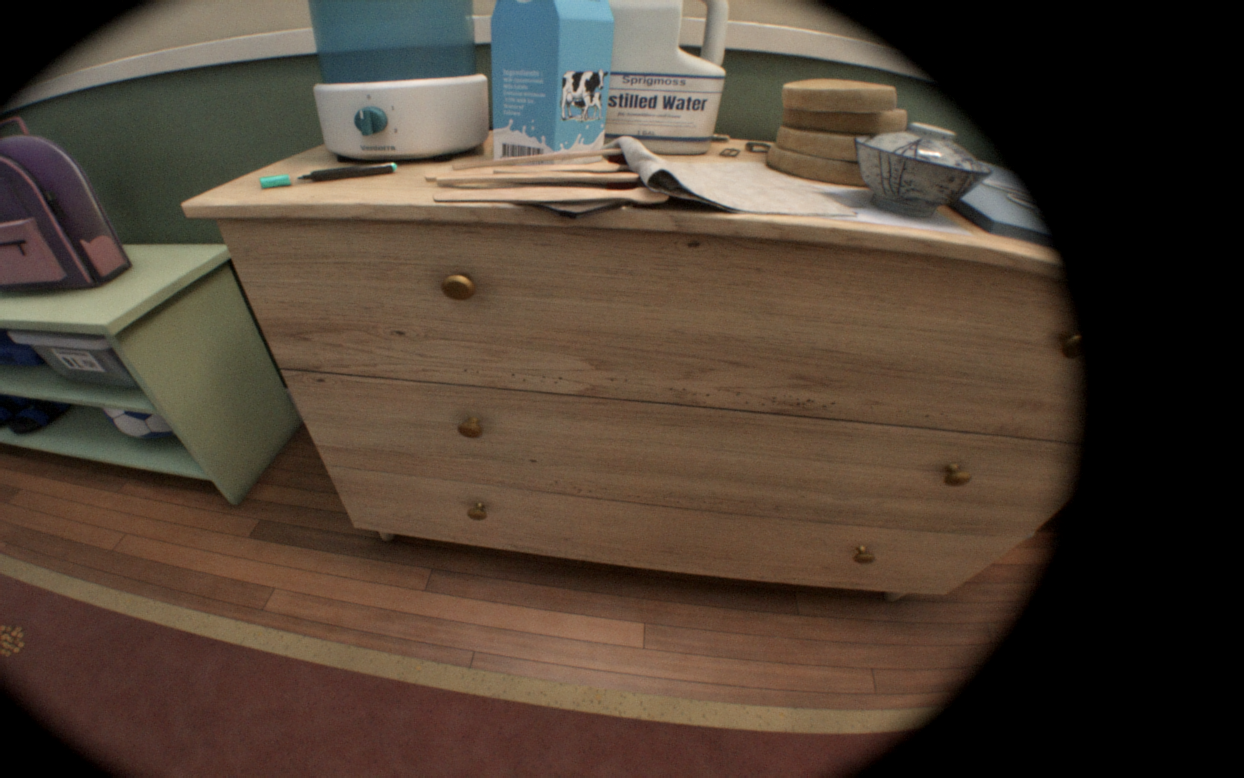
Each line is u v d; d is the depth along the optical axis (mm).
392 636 898
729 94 630
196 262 909
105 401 944
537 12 388
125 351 793
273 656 861
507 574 1000
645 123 532
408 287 508
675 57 473
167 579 996
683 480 665
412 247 471
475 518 796
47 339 856
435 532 918
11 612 907
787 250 403
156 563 1028
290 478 1228
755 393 528
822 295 427
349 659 858
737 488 658
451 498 813
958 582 749
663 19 446
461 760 717
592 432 625
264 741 737
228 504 1163
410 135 505
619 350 519
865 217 378
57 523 1113
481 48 644
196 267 894
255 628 906
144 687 802
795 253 404
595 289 470
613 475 685
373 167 492
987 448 518
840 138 432
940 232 356
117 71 723
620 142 436
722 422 570
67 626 892
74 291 835
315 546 1064
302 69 702
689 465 639
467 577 997
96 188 928
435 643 886
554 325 510
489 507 813
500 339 538
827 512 663
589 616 921
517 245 450
